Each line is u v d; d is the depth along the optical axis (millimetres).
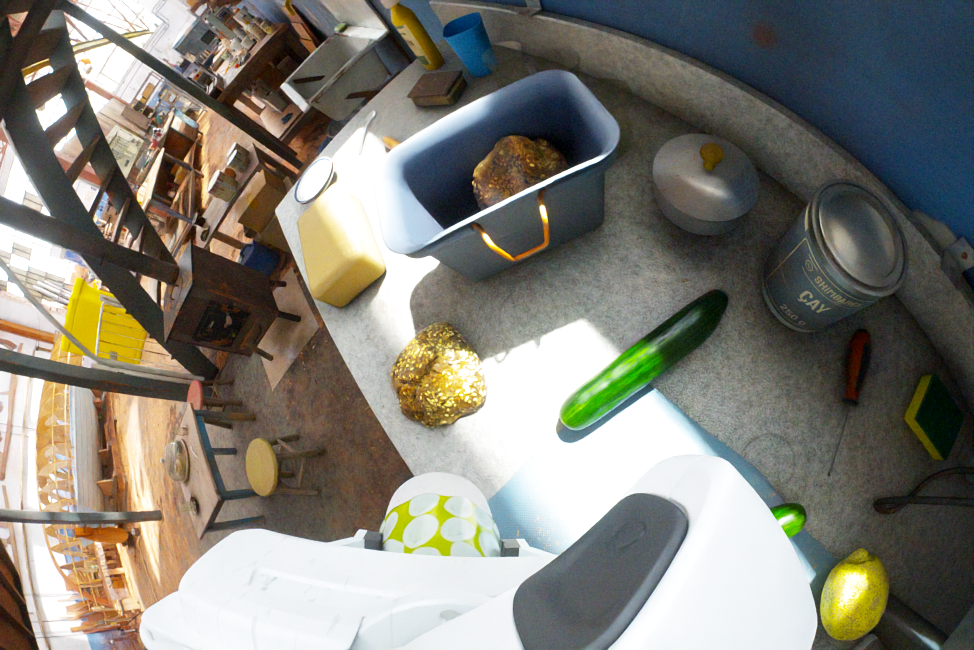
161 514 2306
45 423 3136
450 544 162
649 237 331
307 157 2183
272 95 2066
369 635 70
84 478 2370
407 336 412
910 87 83
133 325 3016
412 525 178
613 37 300
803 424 238
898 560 147
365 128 545
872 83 114
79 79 584
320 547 119
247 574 81
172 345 1638
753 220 291
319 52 953
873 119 136
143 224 1537
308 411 1607
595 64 368
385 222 278
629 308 325
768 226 284
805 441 234
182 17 3857
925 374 180
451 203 370
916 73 70
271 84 2448
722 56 229
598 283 341
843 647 143
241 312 1426
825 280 175
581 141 284
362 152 540
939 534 124
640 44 283
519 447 335
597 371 324
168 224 2878
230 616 58
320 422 1560
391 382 382
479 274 368
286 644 58
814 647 162
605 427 309
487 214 261
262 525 1613
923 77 67
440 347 352
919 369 185
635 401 304
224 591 66
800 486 226
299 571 95
